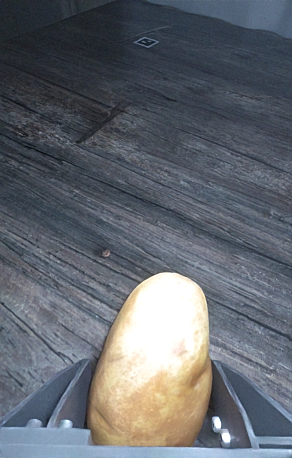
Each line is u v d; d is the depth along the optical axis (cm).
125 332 9.4
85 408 11.2
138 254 28.8
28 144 39.6
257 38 66.4
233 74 54.5
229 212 32.6
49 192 33.9
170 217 32.0
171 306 9.4
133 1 81.9
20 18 135.7
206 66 56.4
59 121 43.2
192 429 10.0
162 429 9.1
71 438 5.7
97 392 9.7
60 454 5.1
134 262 28.3
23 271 27.4
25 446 5.3
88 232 30.4
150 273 27.5
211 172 36.9
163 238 30.2
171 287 10.1
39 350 23.0
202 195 34.2
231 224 31.6
